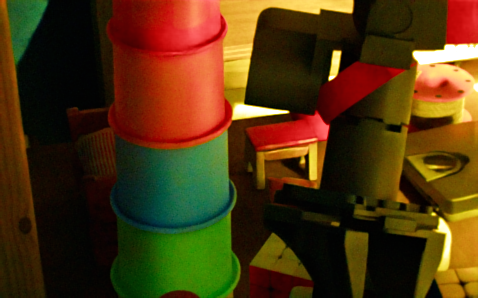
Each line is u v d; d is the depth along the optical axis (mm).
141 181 825
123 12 770
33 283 822
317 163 1173
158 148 802
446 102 1195
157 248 848
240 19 1413
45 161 1187
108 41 1721
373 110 851
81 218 1101
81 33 1885
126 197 844
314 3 1447
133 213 845
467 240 1058
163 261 853
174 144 800
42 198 1130
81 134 1091
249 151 1139
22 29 1858
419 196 1120
